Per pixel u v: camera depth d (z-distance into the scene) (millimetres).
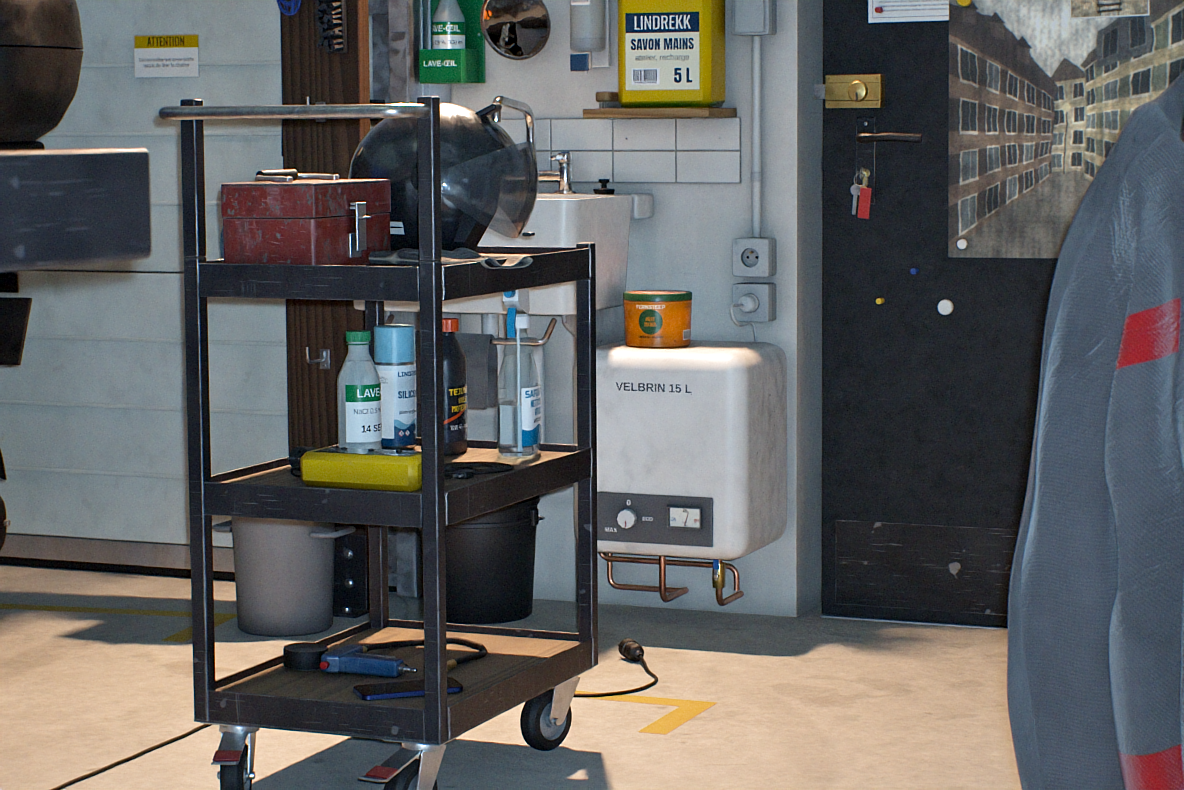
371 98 5414
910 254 5068
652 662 4789
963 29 4984
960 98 4999
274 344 5559
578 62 5177
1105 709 2636
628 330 5018
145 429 5706
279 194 3668
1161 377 2563
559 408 5374
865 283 5109
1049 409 2621
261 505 3700
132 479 5731
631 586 5332
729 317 5211
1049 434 2626
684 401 4911
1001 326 5012
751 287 5131
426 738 3634
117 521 5757
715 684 4598
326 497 3658
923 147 5037
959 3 4974
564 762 4045
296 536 5026
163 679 4670
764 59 5130
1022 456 5021
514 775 3967
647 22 5052
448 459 4057
